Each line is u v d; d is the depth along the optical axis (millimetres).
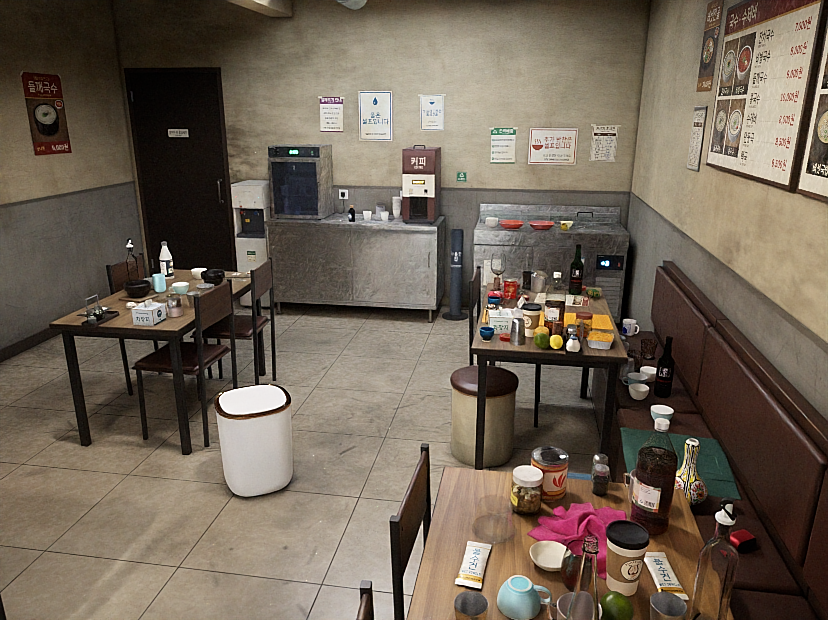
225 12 5597
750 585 1876
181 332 3229
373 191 5854
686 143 3709
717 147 3036
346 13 5437
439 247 5516
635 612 1405
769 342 2345
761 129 2484
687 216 3600
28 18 4794
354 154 5784
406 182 5298
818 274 1999
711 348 2728
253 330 3910
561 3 5150
